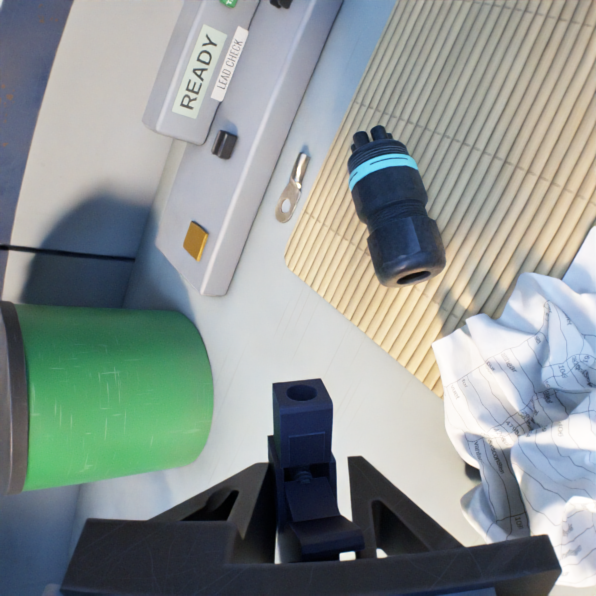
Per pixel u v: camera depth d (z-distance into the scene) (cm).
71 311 34.5
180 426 35.7
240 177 32.6
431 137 24.0
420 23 24.6
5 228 40.5
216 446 37.3
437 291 23.4
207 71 32.7
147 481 46.4
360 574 6.7
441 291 23.2
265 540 10.4
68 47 35.9
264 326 33.7
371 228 22.7
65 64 36.6
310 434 11.3
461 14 22.6
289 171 32.8
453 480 22.1
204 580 6.9
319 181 30.1
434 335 23.4
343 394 27.9
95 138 41.8
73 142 40.7
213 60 32.5
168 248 39.4
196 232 35.6
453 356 20.2
